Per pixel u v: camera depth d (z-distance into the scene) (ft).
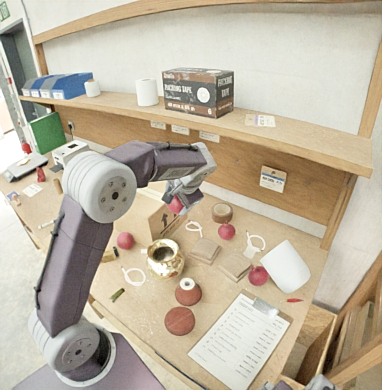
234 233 3.472
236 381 1.990
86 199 0.988
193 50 3.264
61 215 1.070
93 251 1.141
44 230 3.903
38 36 5.044
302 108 2.784
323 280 3.884
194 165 1.570
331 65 2.301
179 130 3.913
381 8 1.760
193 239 3.633
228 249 3.435
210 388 1.966
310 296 2.695
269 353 2.188
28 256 7.150
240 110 2.910
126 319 2.621
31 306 5.659
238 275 2.950
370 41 1.937
